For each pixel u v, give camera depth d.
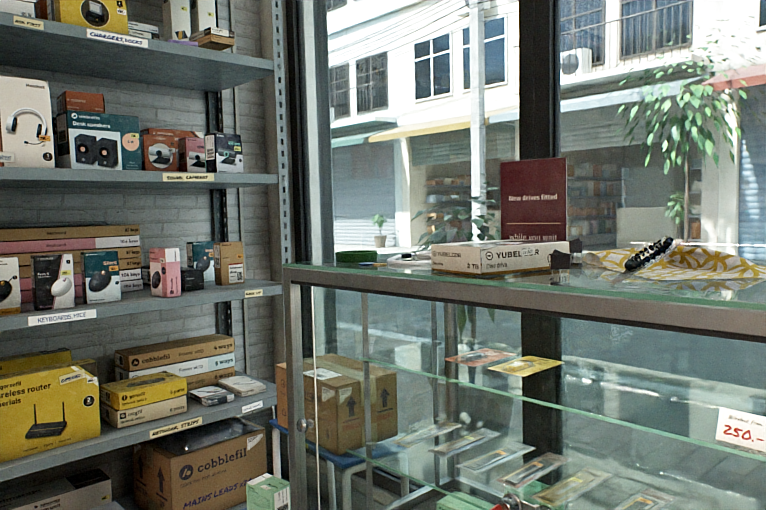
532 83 1.547
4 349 1.844
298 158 2.304
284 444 2.456
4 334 1.843
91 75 1.948
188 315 2.226
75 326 1.972
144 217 2.107
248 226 2.379
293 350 1.221
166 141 1.915
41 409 1.549
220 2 2.272
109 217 2.030
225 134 1.887
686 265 0.948
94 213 1.999
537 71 1.534
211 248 2.128
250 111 2.369
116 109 2.035
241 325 2.372
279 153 1.937
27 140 1.509
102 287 1.660
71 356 1.789
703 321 0.650
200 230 2.246
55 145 1.745
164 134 2.017
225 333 2.312
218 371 2.109
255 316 2.413
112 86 2.025
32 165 1.518
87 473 1.903
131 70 1.889
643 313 0.696
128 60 1.768
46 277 1.550
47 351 1.778
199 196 2.239
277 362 2.456
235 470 1.972
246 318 2.375
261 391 1.996
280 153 1.940
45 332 1.915
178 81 2.055
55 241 1.746
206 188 2.178
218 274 1.979
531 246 0.935
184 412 1.821
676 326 0.672
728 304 0.631
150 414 1.754
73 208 1.956
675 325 0.671
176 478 1.833
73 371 1.598
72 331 1.967
